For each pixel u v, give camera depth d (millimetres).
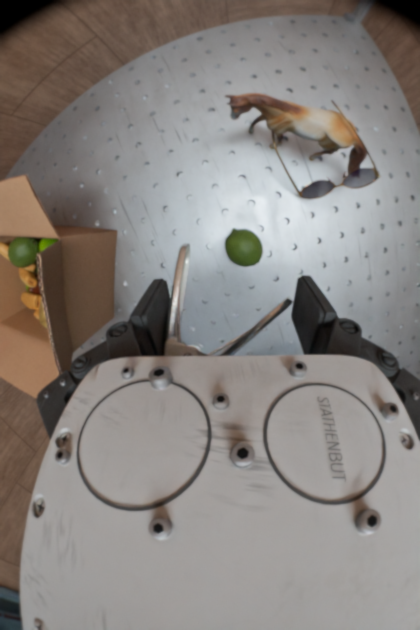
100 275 352
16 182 126
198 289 408
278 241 343
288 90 189
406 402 52
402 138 181
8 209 161
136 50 128
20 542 260
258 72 171
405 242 293
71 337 310
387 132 186
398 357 432
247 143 257
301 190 287
